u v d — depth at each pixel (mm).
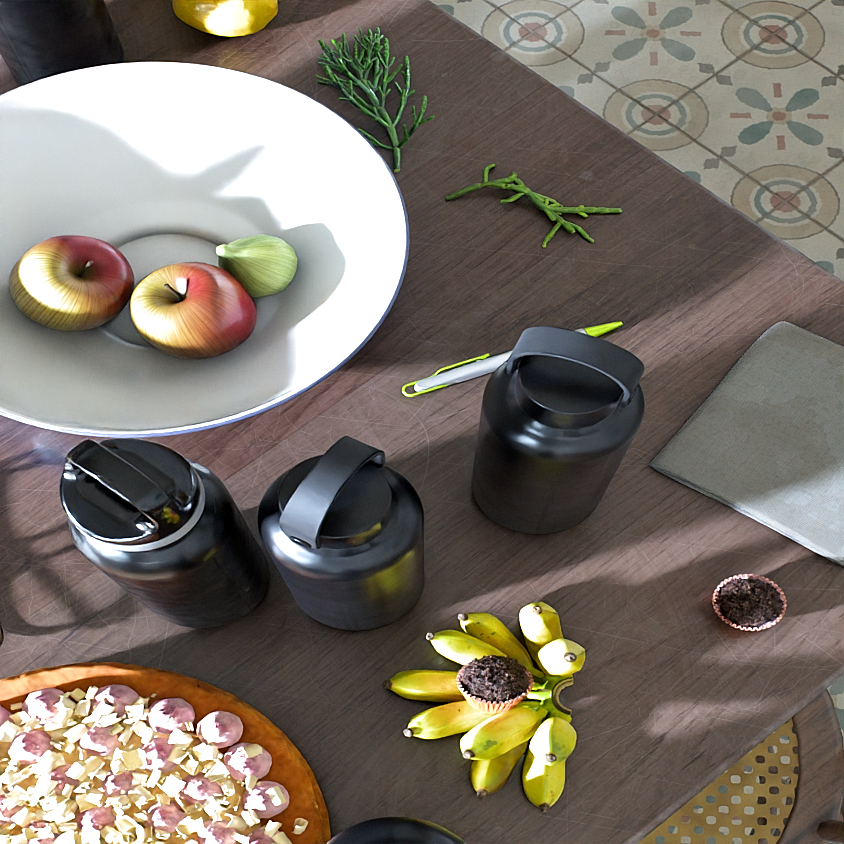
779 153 1856
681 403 933
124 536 647
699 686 868
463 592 890
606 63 1907
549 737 799
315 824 796
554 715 836
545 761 793
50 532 906
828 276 965
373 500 665
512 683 810
